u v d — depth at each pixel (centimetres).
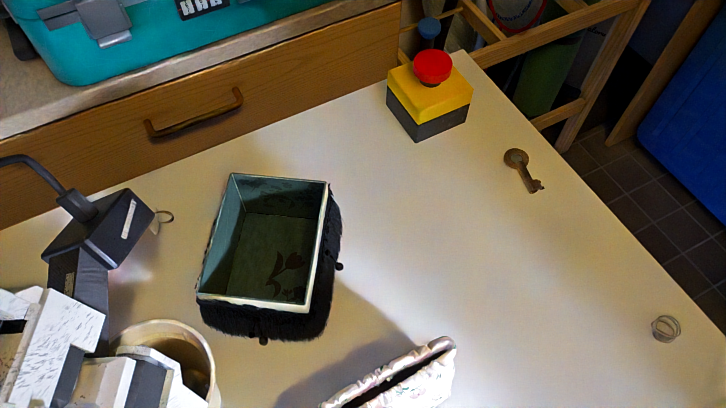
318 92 90.9
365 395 44.0
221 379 44.9
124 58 67.7
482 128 59.2
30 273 50.0
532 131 59.0
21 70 70.4
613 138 166.6
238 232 51.3
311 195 49.1
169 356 42.7
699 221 156.0
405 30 113.7
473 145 58.0
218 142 88.6
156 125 79.3
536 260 50.7
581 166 166.5
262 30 74.6
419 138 57.4
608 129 174.3
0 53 72.1
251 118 87.9
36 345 22.2
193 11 65.3
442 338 36.2
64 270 26.3
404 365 35.8
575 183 55.3
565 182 55.4
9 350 21.8
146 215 29.0
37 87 68.8
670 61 140.5
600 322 47.5
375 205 53.9
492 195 54.6
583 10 113.7
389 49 91.0
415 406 38.6
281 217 52.9
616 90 182.6
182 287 49.3
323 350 46.2
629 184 162.9
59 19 59.8
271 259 50.5
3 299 21.4
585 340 46.6
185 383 44.5
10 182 74.6
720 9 130.3
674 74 149.0
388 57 92.5
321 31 80.5
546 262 50.6
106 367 24.6
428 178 55.7
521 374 45.1
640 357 45.8
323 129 59.2
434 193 54.7
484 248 51.4
